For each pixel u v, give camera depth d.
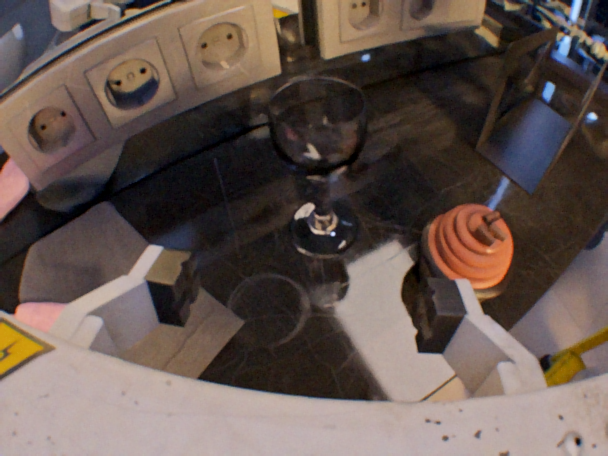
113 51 0.172
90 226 0.248
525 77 0.355
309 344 0.196
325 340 0.196
